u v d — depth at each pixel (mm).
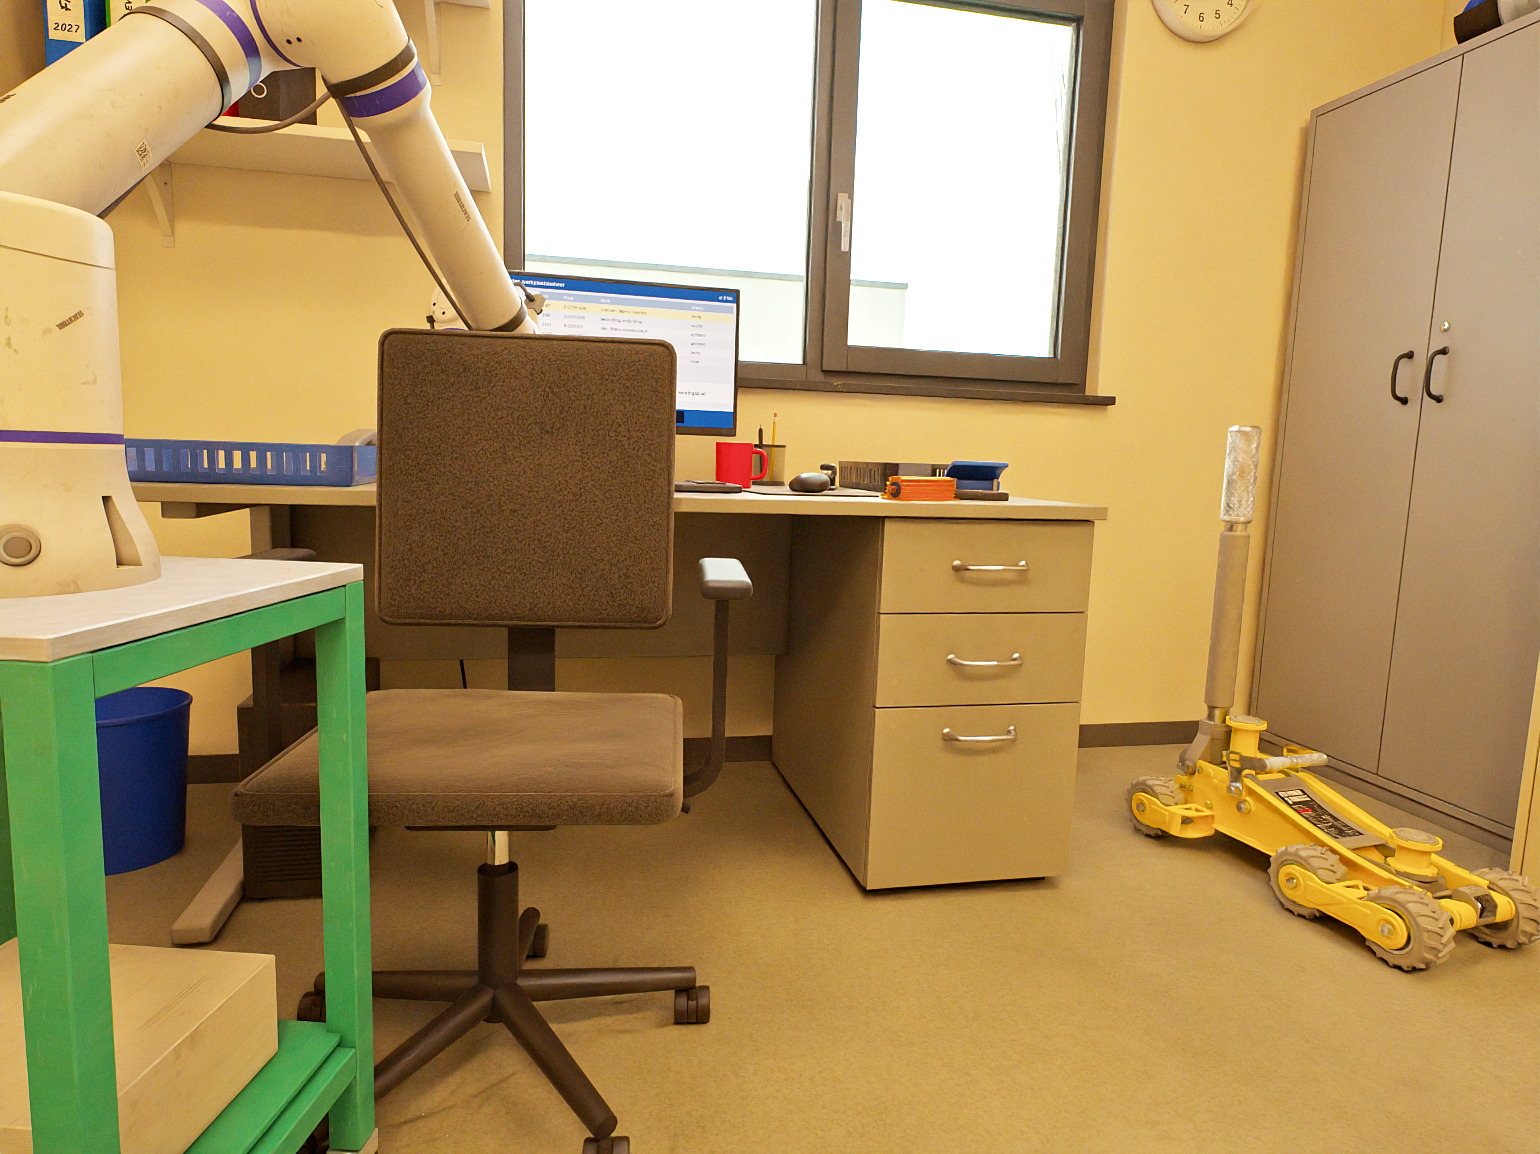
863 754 1738
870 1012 1394
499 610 1378
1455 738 2169
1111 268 2570
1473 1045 1362
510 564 1375
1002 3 2452
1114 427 2635
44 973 575
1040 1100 1213
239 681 2219
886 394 2465
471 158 1944
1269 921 1718
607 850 1928
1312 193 2580
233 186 2083
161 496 1365
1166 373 2649
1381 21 2653
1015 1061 1291
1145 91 2525
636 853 1918
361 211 2145
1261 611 2758
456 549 1364
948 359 2547
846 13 2368
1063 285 2600
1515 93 2040
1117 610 2714
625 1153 1037
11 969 864
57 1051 581
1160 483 2690
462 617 1378
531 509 1373
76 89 919
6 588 666
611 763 1052
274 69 1149
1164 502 2701
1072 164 2558
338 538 2023
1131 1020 1395
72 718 568
